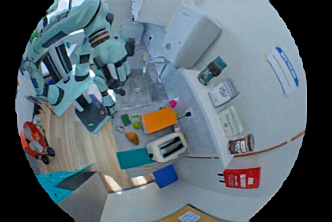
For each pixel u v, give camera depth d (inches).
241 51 11.16
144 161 23.91
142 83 45.03
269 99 7.83
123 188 37.59
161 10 21.91
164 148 21.16
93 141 45.43
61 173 15.94
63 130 36.59
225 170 15.74
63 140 33.62
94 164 38.39
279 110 5.74
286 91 3.99
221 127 14.10
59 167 21.30
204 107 14.46
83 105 40.64
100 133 50.01
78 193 8.90
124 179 41.52
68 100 18.33
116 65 7.73
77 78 20.54
